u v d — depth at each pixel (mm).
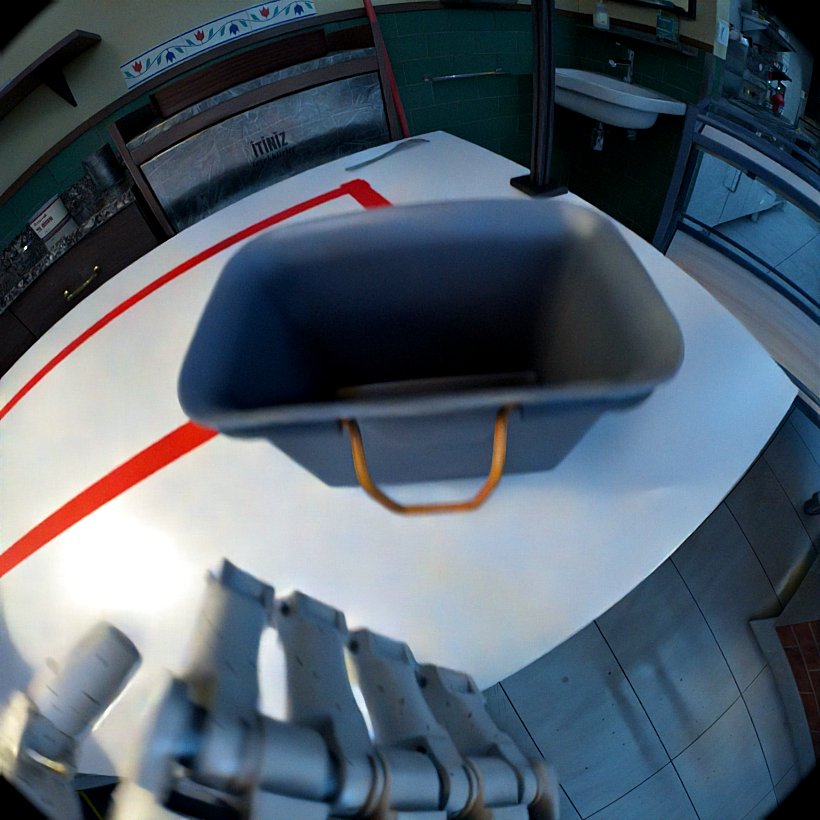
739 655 623
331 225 188
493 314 230
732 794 329
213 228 507
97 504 274
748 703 519
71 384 377
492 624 197
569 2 721
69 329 459
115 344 396
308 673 56
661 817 393
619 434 246
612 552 206
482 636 194
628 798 480
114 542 252
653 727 597
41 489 294
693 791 411
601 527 216
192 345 149
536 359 265
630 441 242
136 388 343
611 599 191
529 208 177
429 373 281
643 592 816
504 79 1020
